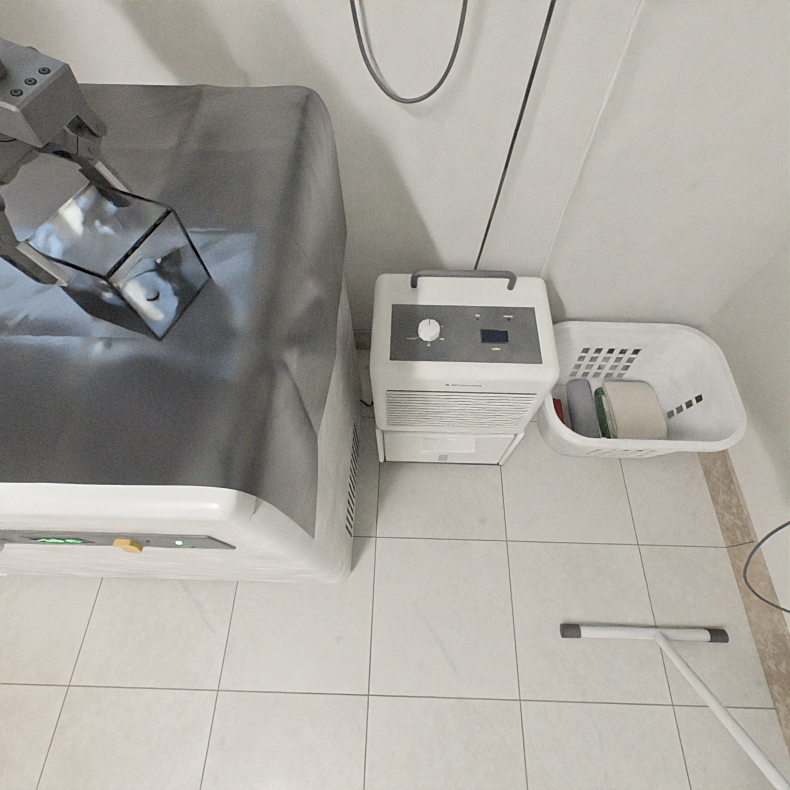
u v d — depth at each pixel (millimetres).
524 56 651
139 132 497
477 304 799
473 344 757
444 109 722
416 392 789
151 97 529
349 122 746
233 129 500
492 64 662
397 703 949
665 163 797
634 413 1168
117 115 511
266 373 362
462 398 808
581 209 892
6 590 1049
